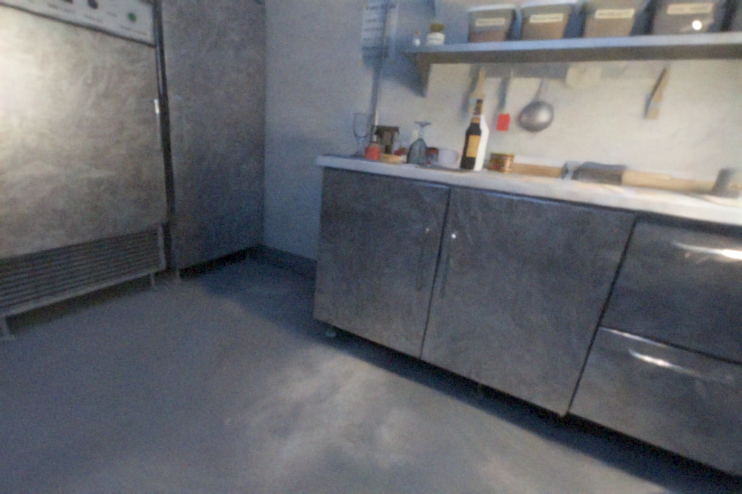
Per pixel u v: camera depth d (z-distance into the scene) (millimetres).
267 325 1787
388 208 1323
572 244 1047
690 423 1005
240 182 2285
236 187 2264
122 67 1545
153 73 1666
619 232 983
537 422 1308
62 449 1032
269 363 1498
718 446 985
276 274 2429
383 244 1369
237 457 1059
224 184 2172
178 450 1063
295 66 2167
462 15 1650
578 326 1090
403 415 1282
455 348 1317
